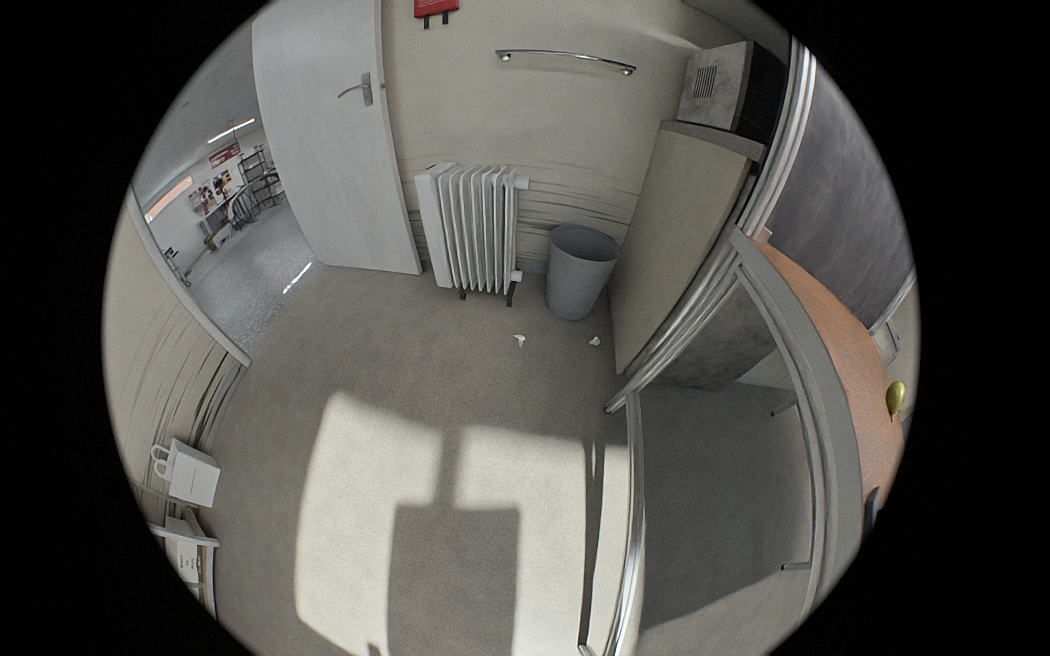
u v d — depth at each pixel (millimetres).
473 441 735
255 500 426
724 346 576
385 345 958
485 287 1203
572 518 579
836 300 186
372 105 523
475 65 498
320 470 597
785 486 465
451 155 834
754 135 203
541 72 502
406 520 549
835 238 129
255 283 1291
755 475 559
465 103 637
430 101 628
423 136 763
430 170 686
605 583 425
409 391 834
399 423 753
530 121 675
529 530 558
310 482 558
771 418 713
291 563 324
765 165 143
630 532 391
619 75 442
